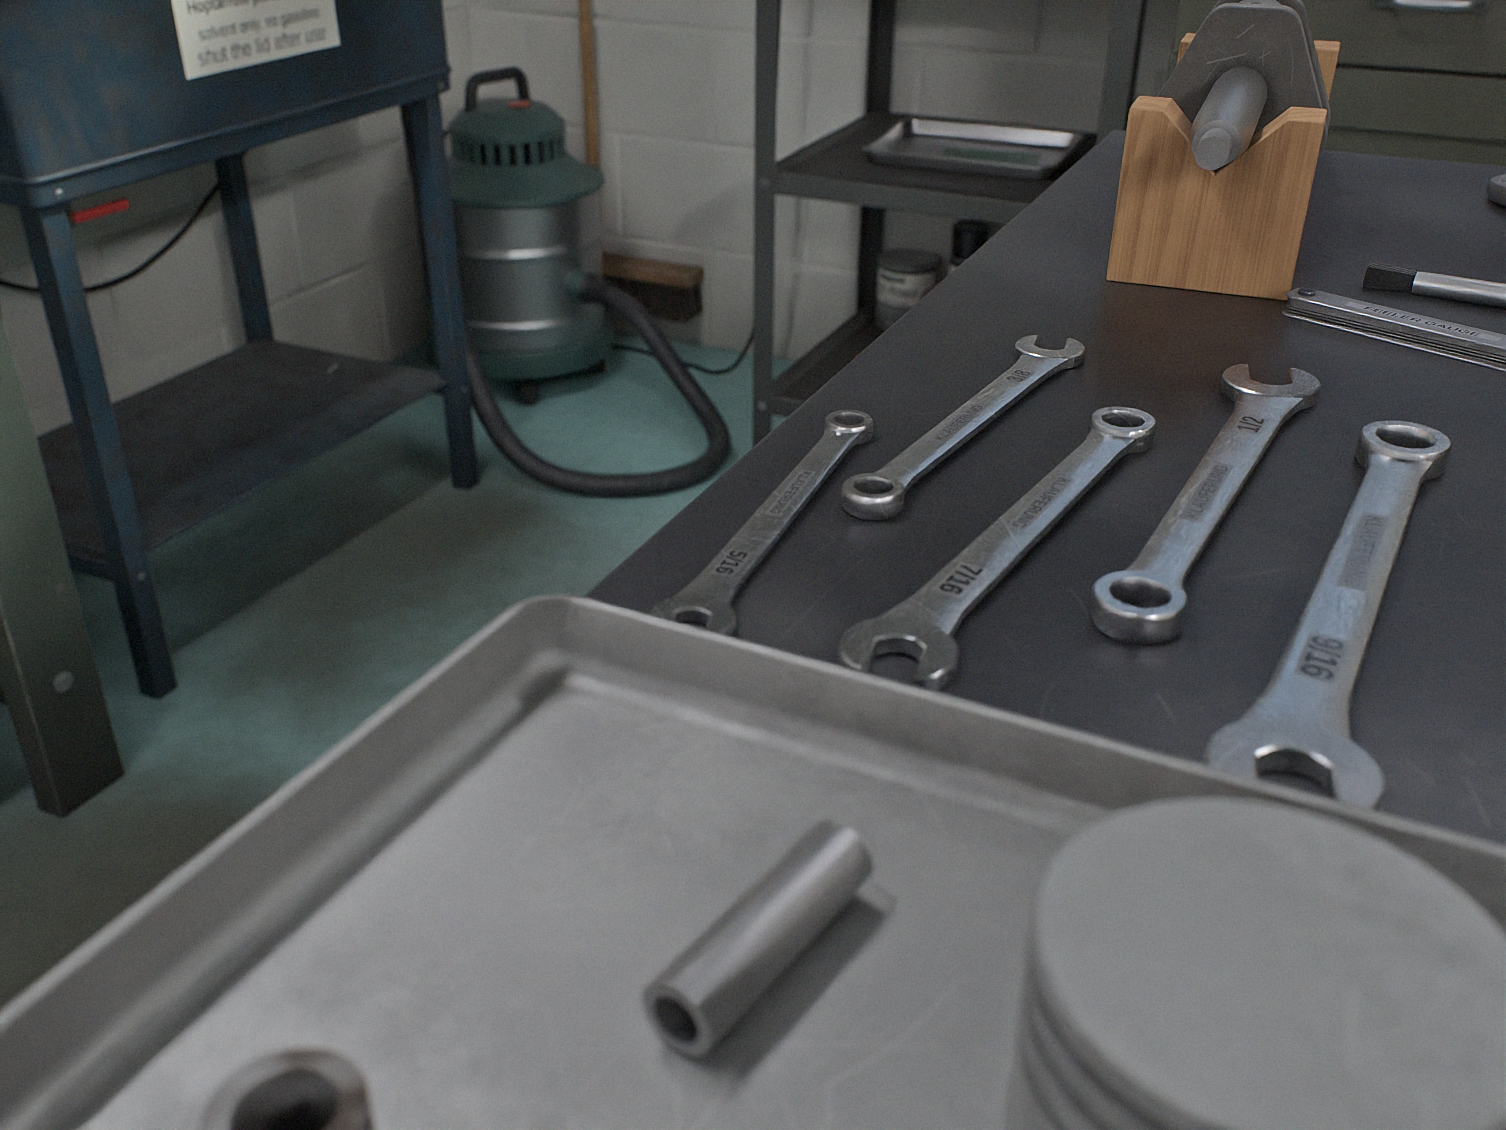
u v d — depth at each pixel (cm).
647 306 282.2
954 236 247.3
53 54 145.3
